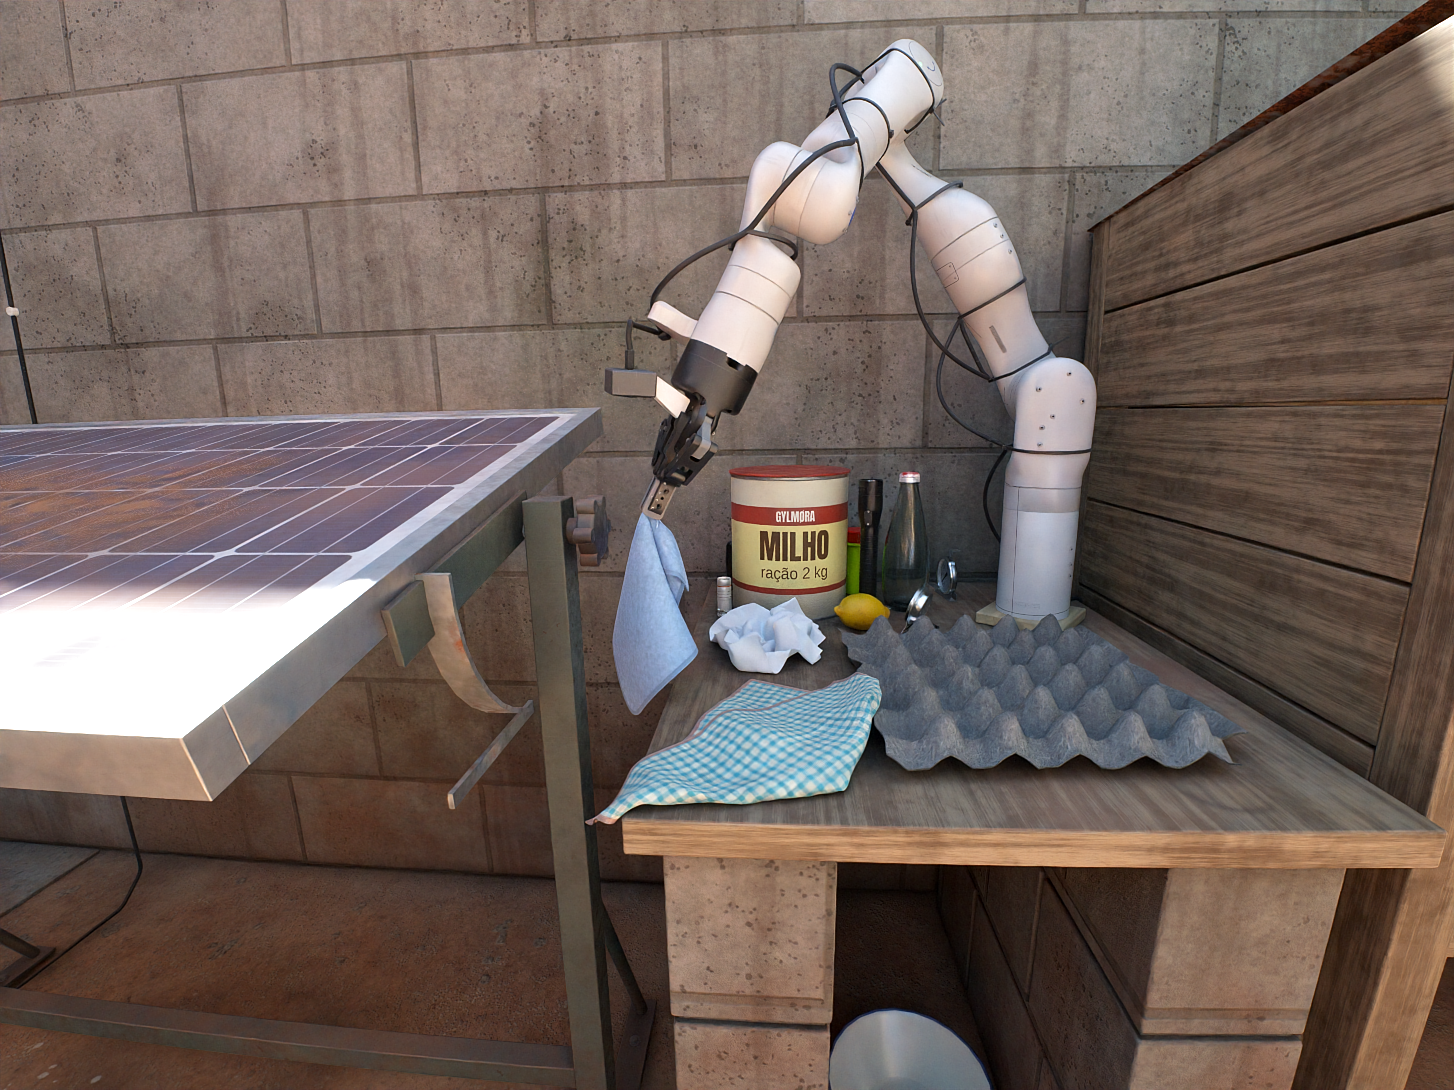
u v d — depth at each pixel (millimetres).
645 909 1159
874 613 797
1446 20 407
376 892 1202
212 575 395
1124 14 866
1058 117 900
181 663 300
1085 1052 580
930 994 971
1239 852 410
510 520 548
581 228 981
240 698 273
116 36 969
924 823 428
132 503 539
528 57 935
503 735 516
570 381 1031
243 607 353
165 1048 881
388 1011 950
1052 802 447
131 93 986
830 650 751
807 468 909
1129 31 870
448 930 1110
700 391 573
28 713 259
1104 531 893
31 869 1236
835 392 1004
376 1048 698
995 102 903
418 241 1003
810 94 919
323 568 400
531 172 969
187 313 1054
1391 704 461
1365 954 475
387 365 1048
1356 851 404
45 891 1186
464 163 973
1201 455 683
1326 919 459
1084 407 739
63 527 490
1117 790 459
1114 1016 531
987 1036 858
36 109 1001
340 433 778
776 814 441
